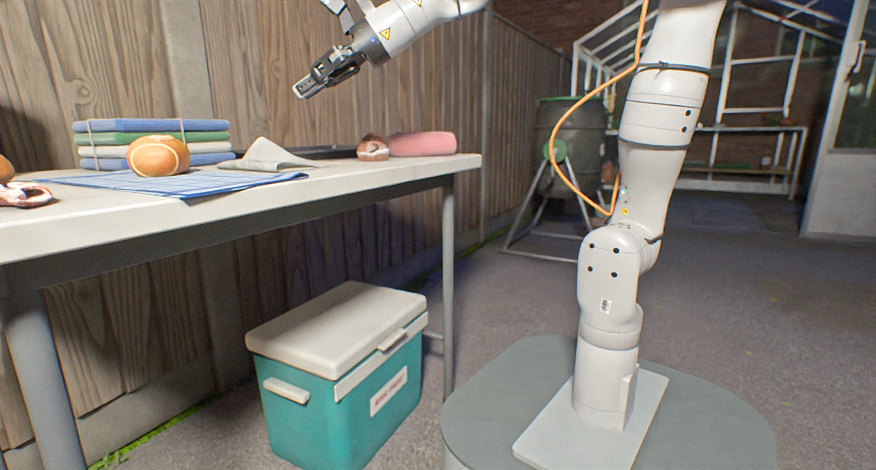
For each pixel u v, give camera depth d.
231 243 1.167
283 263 1.349
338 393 0.803
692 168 4.768
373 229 1.750
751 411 0.684
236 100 1.140
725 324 1.593
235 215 0.455
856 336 1.497
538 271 2.223
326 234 1.258
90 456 0.950
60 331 0.854
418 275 2.147
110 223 0.352
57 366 0.374
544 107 2.342
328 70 0.597
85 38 0.838
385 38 0.606
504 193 3.051
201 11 1.024
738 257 2.412
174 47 0.972
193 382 1.143
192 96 1.022
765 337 1.492
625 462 0.570
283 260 1.345
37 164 0.795
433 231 2.203
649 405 0.687
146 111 0.947
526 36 3.071
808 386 1.211
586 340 0.629
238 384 1.239
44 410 0.368
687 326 1.582
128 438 1.015
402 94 1.805
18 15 0.754
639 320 0.599
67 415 0.383
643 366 0.817
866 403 1.138
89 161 0.717
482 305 1.804
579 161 2.290
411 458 0.962
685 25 0.506
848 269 2.193
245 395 1.200
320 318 0.973
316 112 1.388
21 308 0.345
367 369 0.886
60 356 0.859
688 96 0.494
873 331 1.533
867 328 1.555
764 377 1.254
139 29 0.917
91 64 0.851
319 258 1.492
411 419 1.095
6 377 0.795
